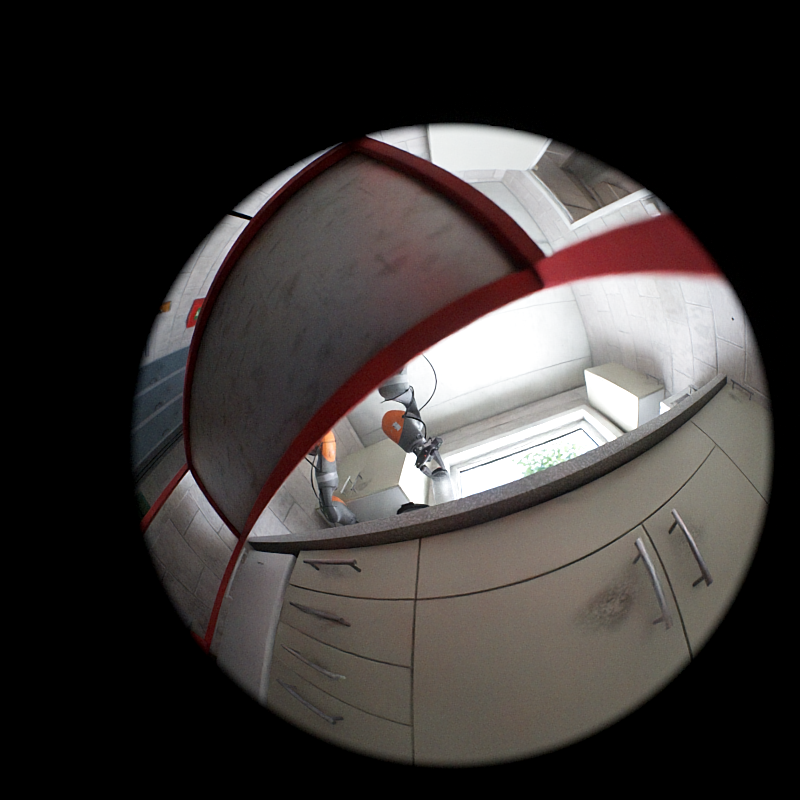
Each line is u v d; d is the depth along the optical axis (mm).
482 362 1790
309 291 148
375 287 160
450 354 1752
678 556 120
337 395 189
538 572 263
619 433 1118
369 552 420
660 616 71
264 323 153
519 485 380
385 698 101
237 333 144
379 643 216
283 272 119
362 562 399
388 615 270
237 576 386
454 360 1780
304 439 212
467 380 1872
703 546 82
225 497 333
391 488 1107
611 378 1138
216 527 393
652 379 902
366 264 143
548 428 1605
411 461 1362
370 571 371
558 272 102
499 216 96
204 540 273
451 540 384
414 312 178
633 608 121
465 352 1745
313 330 175
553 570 256
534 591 238
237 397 199
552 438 1570
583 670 82
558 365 1780
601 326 1291
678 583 86
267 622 209
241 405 207
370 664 172
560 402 1791
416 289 165
